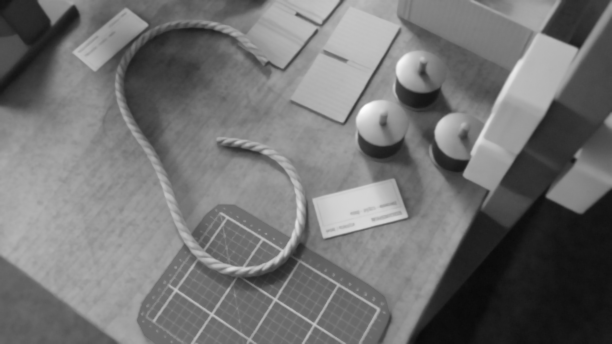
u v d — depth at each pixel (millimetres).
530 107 436
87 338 1513
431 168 680
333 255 643
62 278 654
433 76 682
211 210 674
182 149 715
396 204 662
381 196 668
